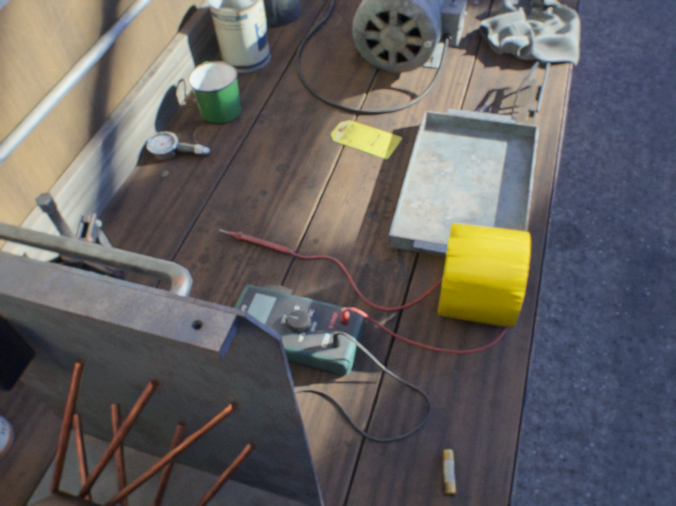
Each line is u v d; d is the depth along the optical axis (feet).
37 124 2.757
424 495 2.317
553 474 5.195
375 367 2.661
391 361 2.674
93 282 1.254
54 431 2.556
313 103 3.815
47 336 1.640
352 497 2.326
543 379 5.738
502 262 2.456
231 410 1.525
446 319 2.792
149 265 1.349
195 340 1.156
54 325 1.555
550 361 5.849
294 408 1.490
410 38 3.657
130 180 3.471
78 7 2.937
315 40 4.244
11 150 2.638
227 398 1.584
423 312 2.822
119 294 1.232
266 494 2.247
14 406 2.637
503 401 2.533
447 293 2.506
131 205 3.348
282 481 2.068
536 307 2.823
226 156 3.553
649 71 8.513
